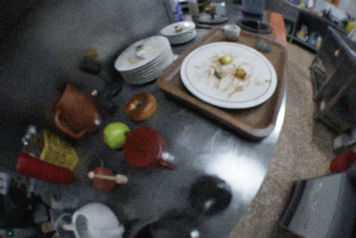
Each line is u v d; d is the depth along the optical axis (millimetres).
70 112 245
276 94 225
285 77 230
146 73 343
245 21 498
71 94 242
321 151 649
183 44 471
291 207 509
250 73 274
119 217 210
